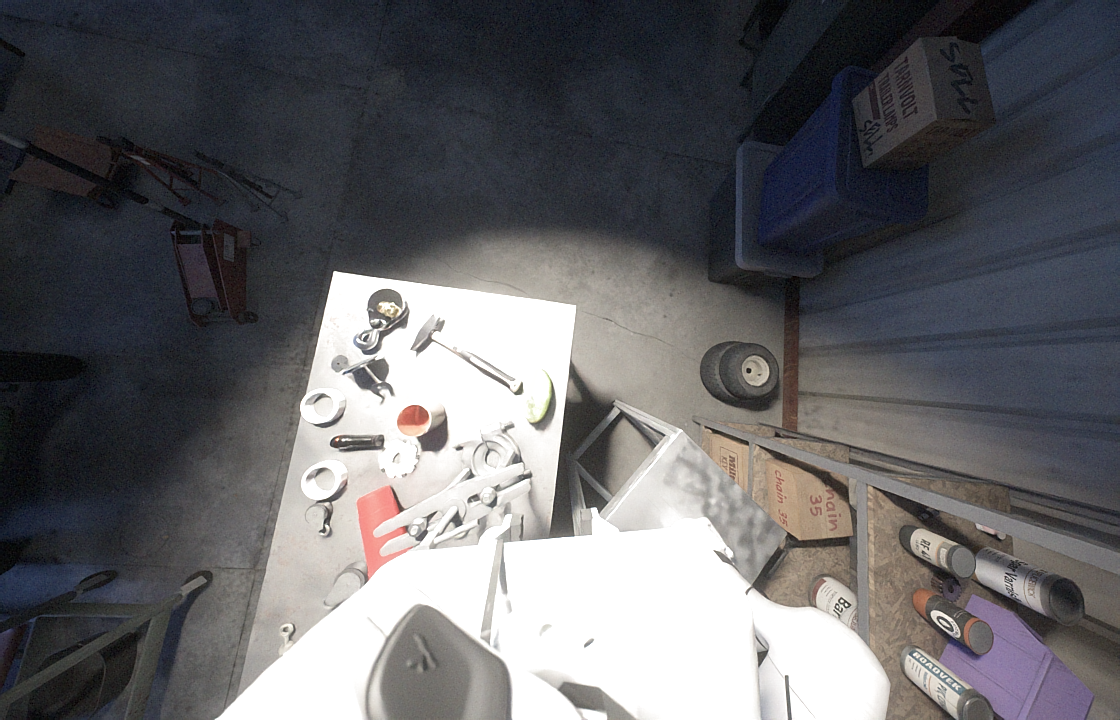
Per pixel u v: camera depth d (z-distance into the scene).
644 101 1.755
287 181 1.442
